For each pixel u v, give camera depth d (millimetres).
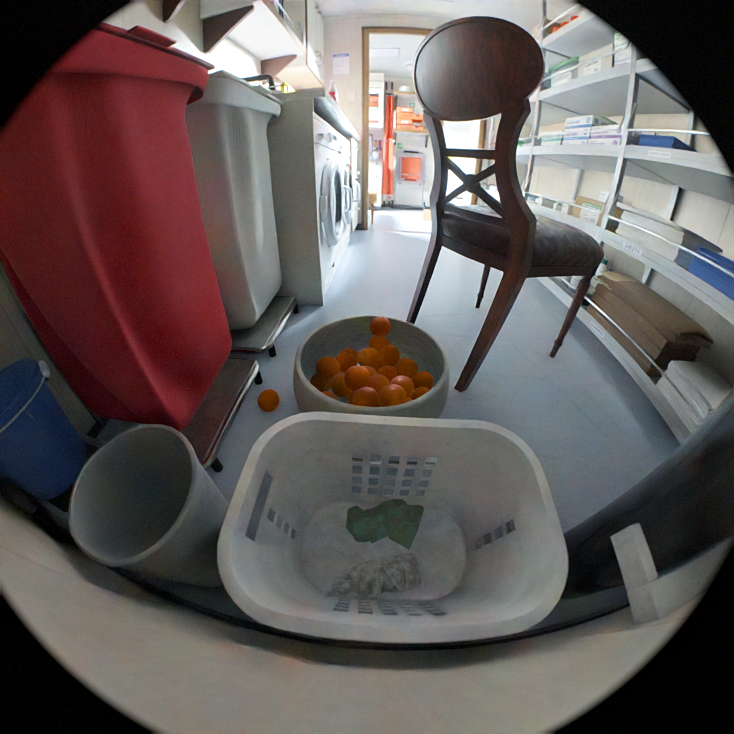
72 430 359
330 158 1149
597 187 1153
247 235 767
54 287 269
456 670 154
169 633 139
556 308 1318
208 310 601
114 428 609
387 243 2206
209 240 686
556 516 281
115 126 221
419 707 81
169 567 250
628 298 760
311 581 418
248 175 658
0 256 243
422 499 529
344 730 56
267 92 571
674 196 612
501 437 401
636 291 731
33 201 192
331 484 522
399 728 58
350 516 493
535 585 238
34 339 404
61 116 151
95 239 282
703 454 142
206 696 62
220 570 245
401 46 1840
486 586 327
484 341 717
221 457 637
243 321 881
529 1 707
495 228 608
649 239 607
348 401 777
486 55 310
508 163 446
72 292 287
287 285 1222
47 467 278
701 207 501
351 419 435
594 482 530
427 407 583
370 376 732
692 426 447
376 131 3381
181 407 542
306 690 101
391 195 4030
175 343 497
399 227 2795
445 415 749
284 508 433
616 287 817
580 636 173
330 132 1007
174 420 489
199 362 596
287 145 831
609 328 872
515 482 376
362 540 479
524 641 241
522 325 1152
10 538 112
